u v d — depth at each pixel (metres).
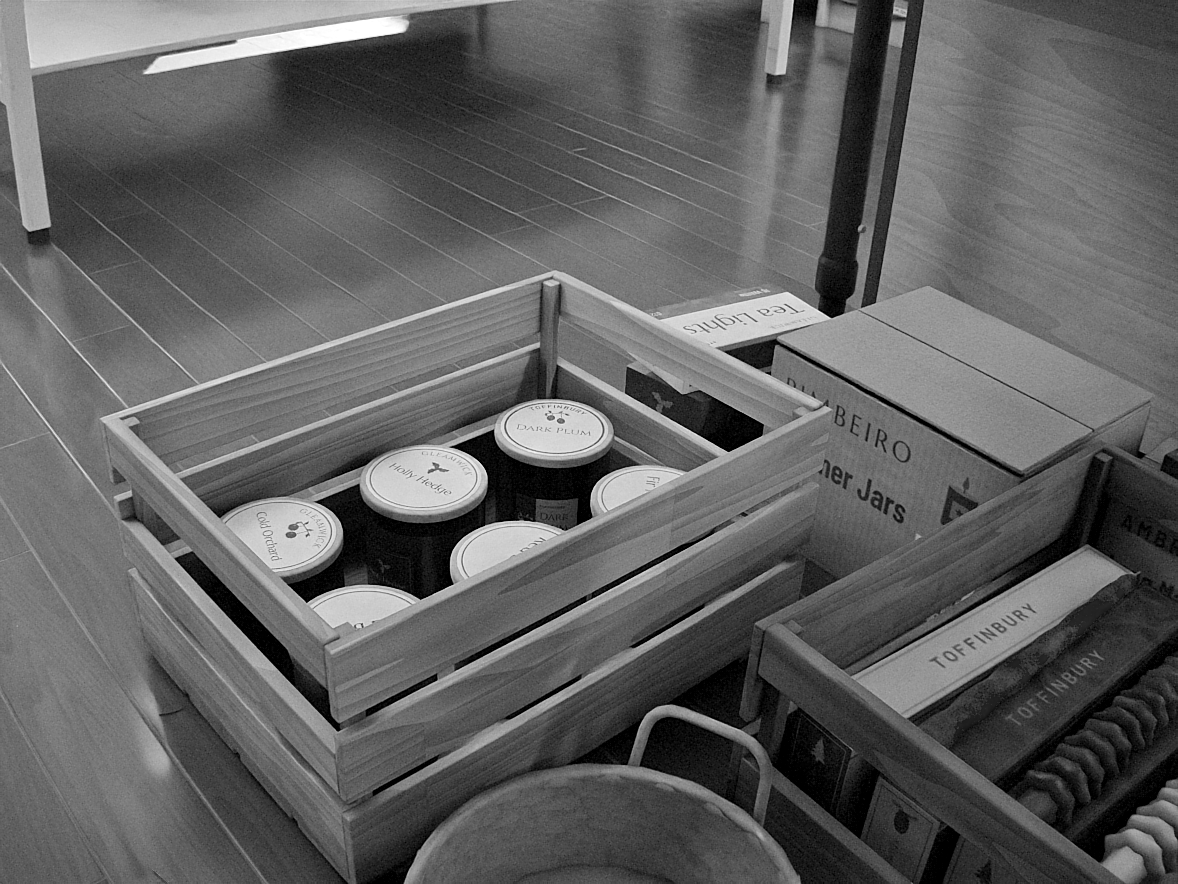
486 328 0.972
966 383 0.921
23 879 0.682
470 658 0.806
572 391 1.027
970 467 0.851
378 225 1.605
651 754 0.816
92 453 1.094
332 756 0.641
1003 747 0.678
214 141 1.895
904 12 2.706
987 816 0.557
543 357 1.024
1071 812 0.613
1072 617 0.761
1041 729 0.691
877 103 1.073
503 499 0.957
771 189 1.814
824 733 0.690
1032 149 1.055
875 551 0.951
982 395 0.906
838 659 0.729
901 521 0.920
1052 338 1.101
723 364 0.883
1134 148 0.977
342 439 0.916
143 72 2.266
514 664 0.701
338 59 2.374
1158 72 0.937
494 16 2.781
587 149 1.928
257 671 0.688
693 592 0.805
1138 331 1.029
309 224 1.599
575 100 2.176
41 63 1.450
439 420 0.979
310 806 0.699
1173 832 0.587
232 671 0.723
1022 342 0.992
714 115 2.143
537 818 0.684
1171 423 1.029
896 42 2.772
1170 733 0.689
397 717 0.648
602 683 0.776
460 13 2.797
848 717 0.621
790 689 0.653
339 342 0.877
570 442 0.934
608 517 0.707
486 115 2.066
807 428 0.818
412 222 1.619
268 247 1.526
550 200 1.716
